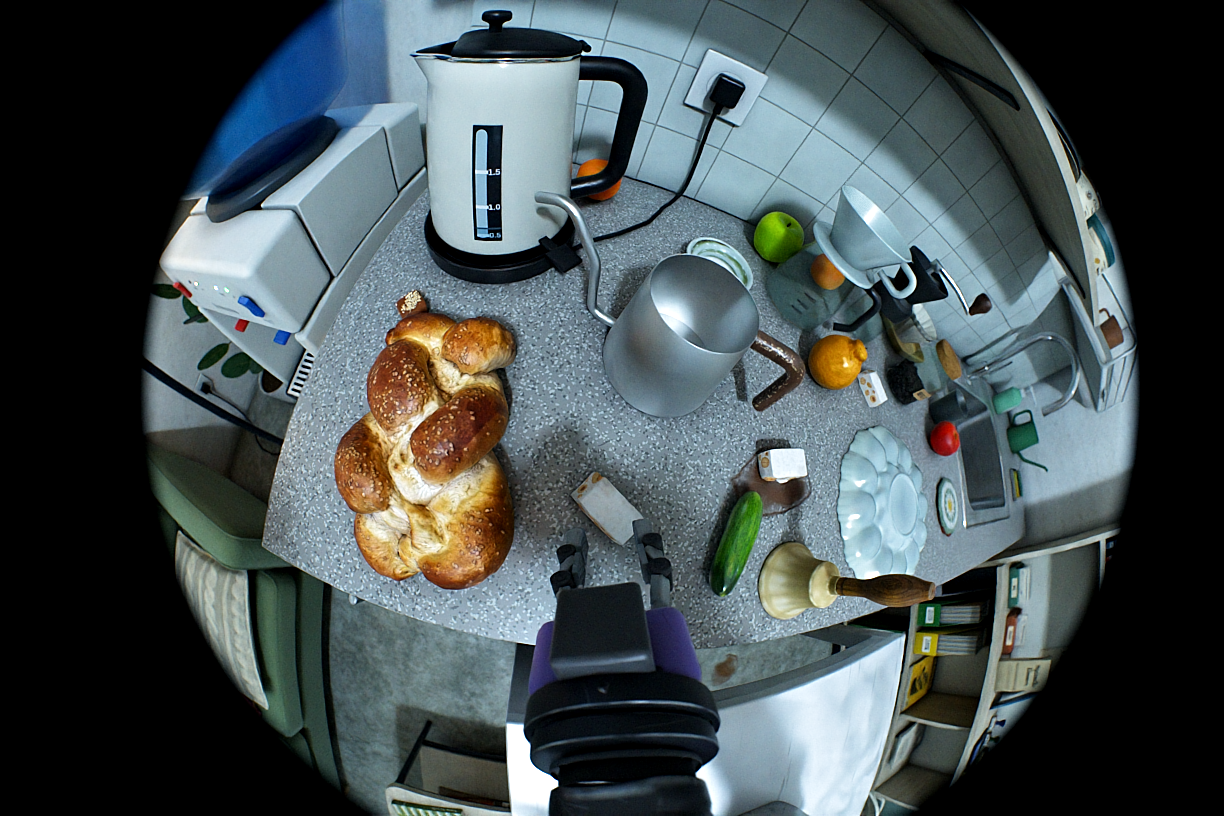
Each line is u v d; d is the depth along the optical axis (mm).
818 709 191
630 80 202
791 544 285
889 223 305
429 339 213
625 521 234
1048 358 532
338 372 219
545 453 258
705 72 272
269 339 335
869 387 407
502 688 744
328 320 265
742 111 313
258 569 348
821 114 292
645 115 345
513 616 201
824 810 125
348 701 493
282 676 254
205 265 103
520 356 283
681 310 332
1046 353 519
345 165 200
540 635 104
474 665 752
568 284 329
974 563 393
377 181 267
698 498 283
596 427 280
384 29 167
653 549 177
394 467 168
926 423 465
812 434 354
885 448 368
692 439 304
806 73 246
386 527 163
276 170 141
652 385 260
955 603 691
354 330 237
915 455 418
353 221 255
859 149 319
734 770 151
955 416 428
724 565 240
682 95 312
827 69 231
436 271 288
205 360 371
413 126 279
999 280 408
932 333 483
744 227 479
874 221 316
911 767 435
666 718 62
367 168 238
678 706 67
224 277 120
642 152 400
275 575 374
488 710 689
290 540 152
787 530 297
